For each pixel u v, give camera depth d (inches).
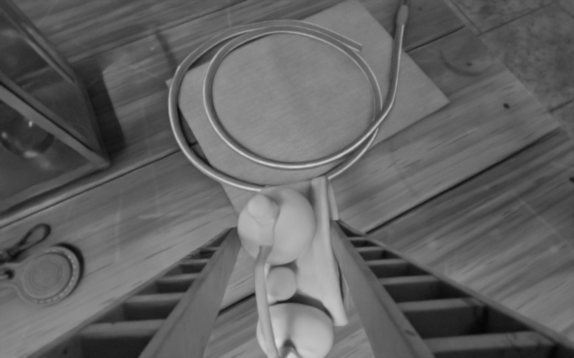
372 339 2.07
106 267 9.87
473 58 12.88
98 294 9.59
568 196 10.77
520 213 10.55
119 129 11.64
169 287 2.40
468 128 11.71
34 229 10.24
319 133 11.42
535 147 11.44
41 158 10.50
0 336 9.17
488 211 10.57
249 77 12.30
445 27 13.48
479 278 9.80
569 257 10.04
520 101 12.14
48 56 10.35
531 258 10.02
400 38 12.64
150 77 12.49
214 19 13.59
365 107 11.83
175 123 11.38
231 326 9.29
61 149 10.62
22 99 7.02
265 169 10.91
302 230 3.46
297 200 3.61
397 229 10.34
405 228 10.35
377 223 10.43
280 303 3.98
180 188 10.82
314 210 3.97
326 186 4.37
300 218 3.49
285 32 12.98
